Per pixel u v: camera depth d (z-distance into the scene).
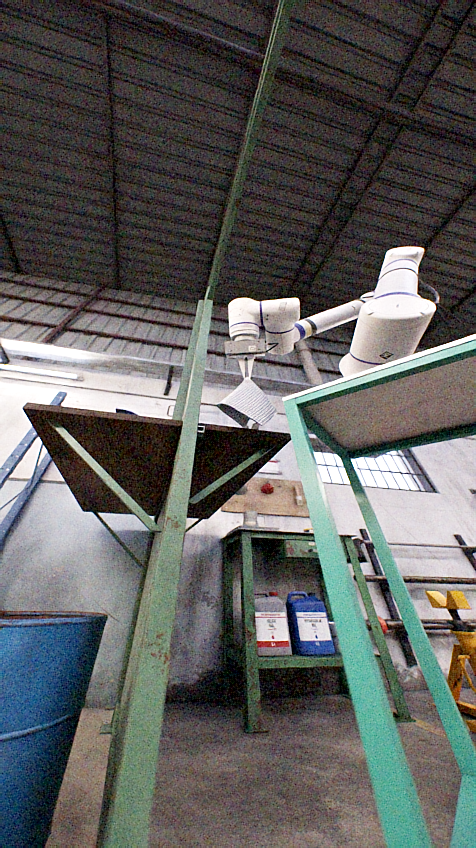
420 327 0.657
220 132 3.419
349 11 2.744
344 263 4.833
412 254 0.985
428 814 0.624
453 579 1.856
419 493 2.515
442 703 0.503
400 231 4.365
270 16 2.741
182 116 3.274
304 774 0.757
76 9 2.632
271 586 1.680
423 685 1.475
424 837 0.242
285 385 2.950
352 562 1.527
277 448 0.875
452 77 3.098
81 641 0.490
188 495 0.596
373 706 0.297
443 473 2.790
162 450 0.898
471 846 0.316
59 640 0.462
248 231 4.373
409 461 2.933
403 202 4.067
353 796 0.676
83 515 1.761
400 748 0.282
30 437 1.621
